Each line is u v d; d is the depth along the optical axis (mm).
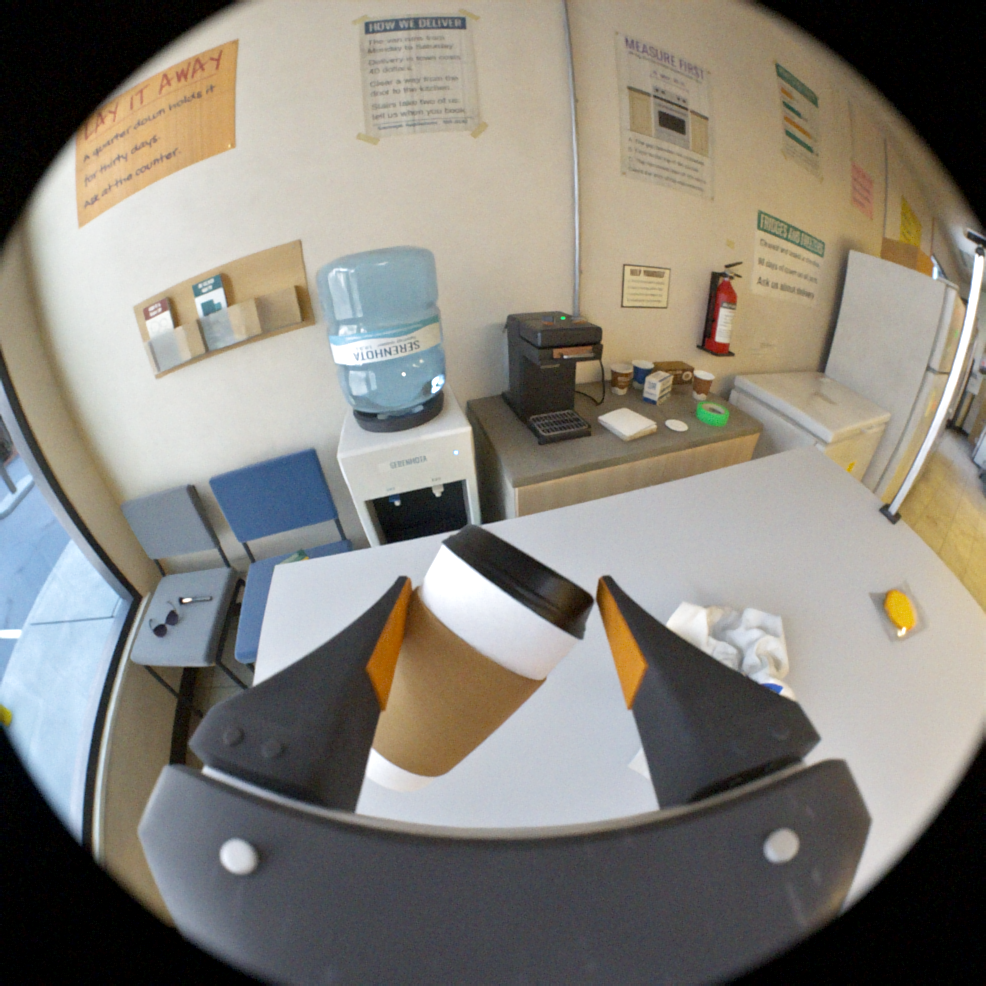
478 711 100
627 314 1136
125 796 410
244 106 411
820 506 586
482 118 642
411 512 999
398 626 105
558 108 651
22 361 378
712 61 506
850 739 229
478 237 869
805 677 323
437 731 98
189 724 935
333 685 69
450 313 986
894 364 1048
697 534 565
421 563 555
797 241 1061
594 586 501
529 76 568
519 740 333
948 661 221
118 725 561
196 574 1044
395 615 103
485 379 1148
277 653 416
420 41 433
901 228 1054
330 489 1212
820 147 725
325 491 1079
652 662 78
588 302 1076
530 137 704
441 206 787
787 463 721
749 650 345
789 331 1381
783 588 447
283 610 478
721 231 995
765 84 541
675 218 941
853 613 374
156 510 889
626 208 896
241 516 1005
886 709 232
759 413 1259
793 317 1333
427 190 748
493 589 104
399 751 97
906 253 787
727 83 570
